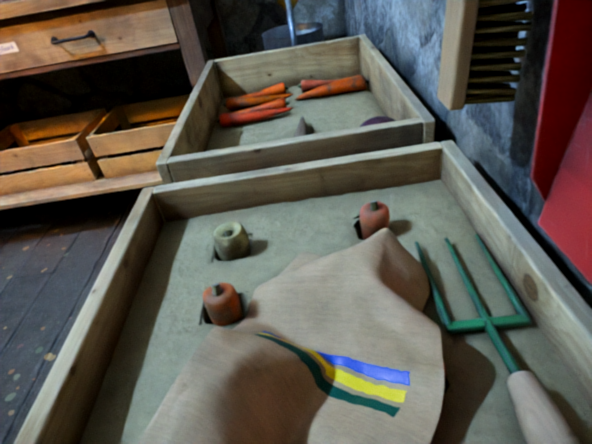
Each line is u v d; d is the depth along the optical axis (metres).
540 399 0.276
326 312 0.385
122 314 0.429
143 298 0.459
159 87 1.862
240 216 0.560
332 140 0.617
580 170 0.272
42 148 1.509
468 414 0.305
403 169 0.552
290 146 0.620
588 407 0.298
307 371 0.328
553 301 0.325
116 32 1.204
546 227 0.312
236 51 1.790
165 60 1.797
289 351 0.329
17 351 1.269
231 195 0.563
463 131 0.604
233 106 1.034
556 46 0.245
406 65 0.874
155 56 1.786
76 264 1.590
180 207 0.570
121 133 1.490
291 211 0.554
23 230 1.862
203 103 0.917
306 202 0.567
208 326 0.412
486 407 0.307
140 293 0.467
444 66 0.400
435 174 0.558
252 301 0.421
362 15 1.310
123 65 1.802
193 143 0.790
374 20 1.127
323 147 0.623
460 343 0.354
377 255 0.373
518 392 0.287
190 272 0.484
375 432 0.287
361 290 0.351
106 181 1.577
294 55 1.096
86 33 1.201
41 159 1.534
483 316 0.360
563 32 0.240
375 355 0.342
